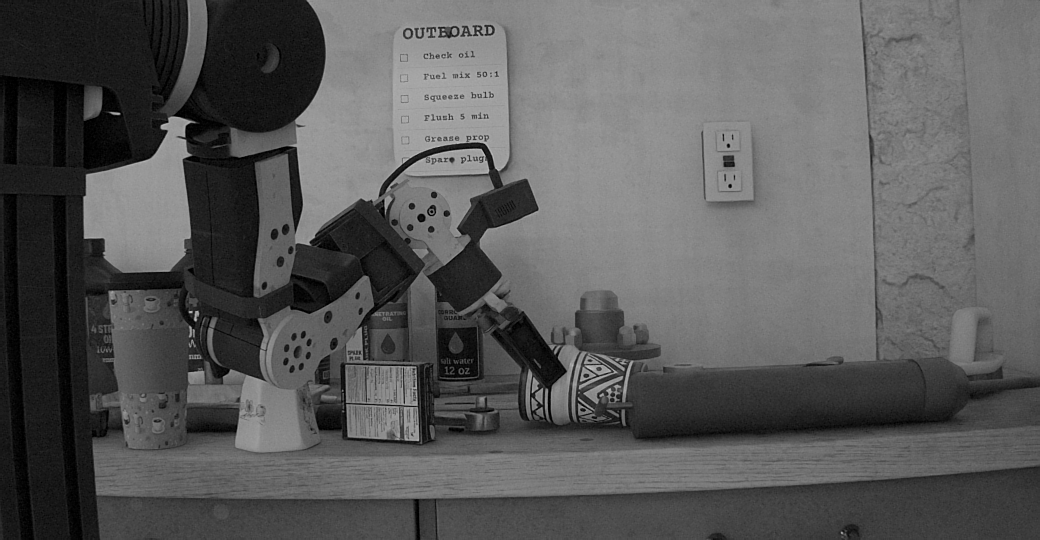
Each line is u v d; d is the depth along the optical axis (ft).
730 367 4.453
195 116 2.082
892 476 2.527
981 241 4.390
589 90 4.514
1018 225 4.004
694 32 4.505
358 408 2.794
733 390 2.652
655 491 2.543
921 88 4.488
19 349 1.571
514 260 4.515
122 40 1.653
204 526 2.750
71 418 1.660
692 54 4.505
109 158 1.852
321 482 2.559
